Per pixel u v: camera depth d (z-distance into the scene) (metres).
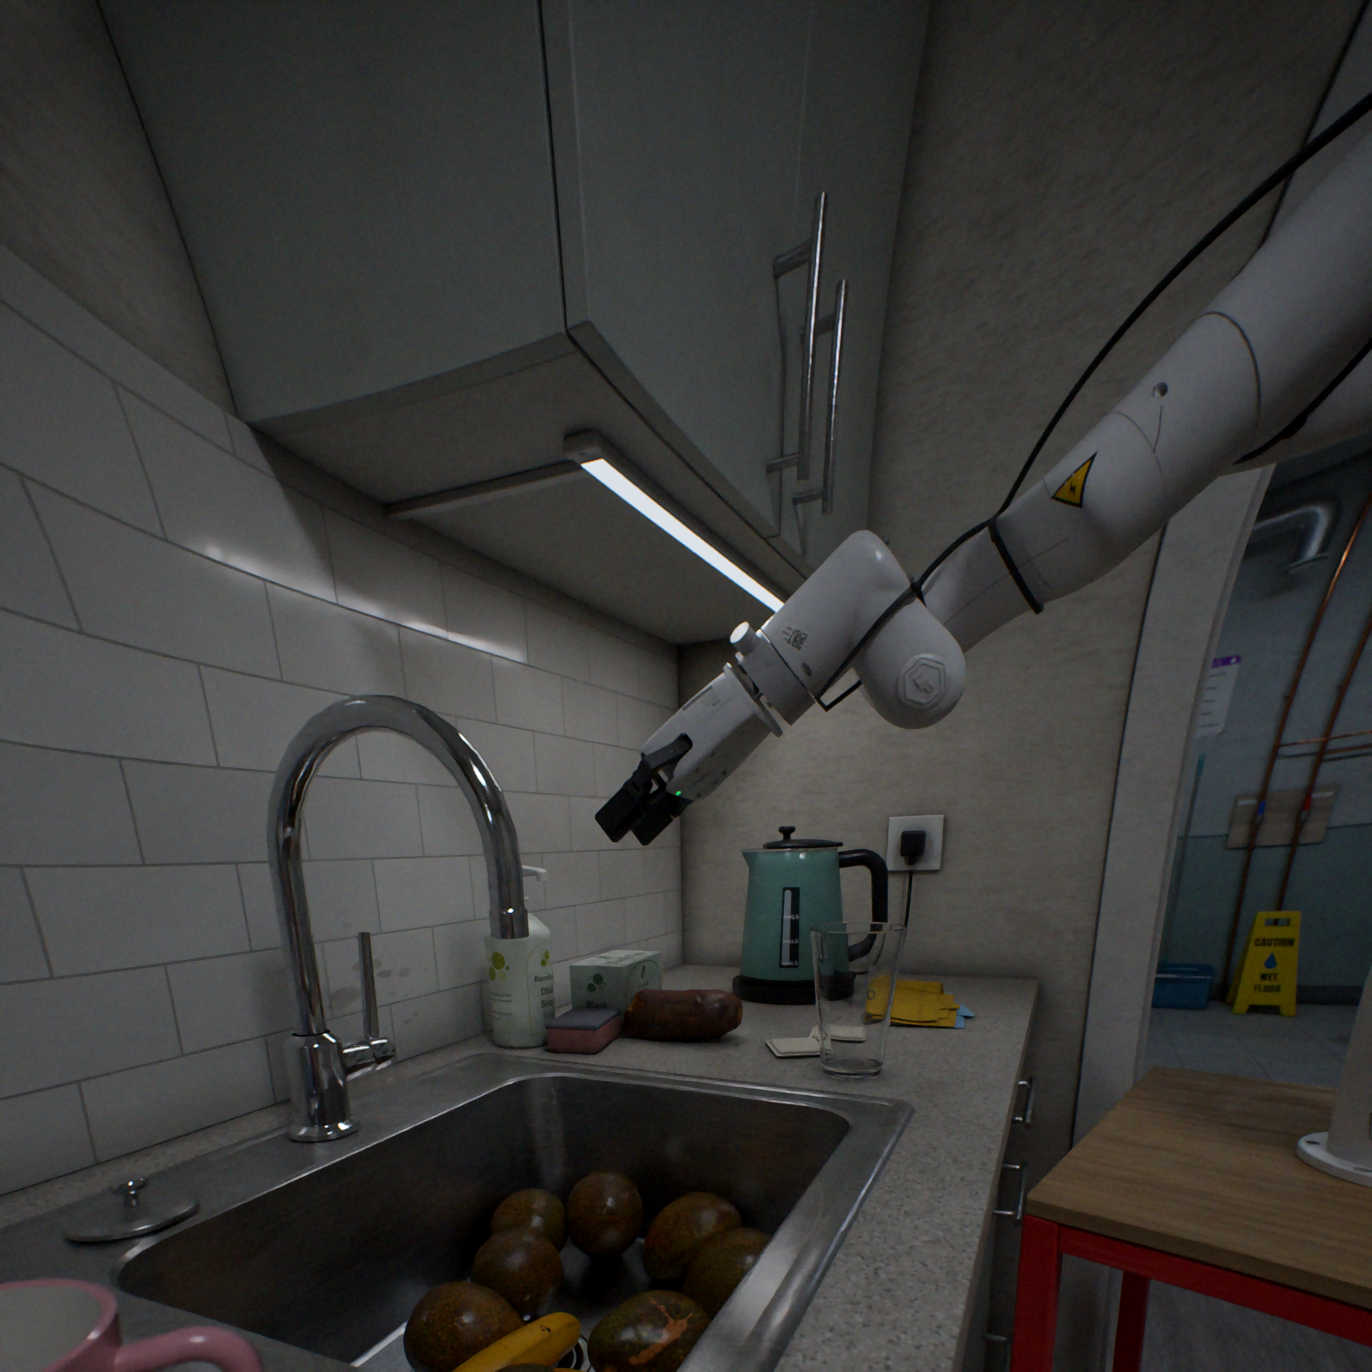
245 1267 0.548
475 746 0.948
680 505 0.808
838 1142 0.685
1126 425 0.595
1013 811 1.230
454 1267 0.732
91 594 0.594
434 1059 0.889
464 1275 0.743
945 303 1.147
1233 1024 4.696
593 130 0.554
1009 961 1.281
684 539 0.863
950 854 1.282
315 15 0.596
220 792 0.676
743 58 0.722
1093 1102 1.268
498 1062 0.861
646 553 0.940
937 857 1.283
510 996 0.908
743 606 1.161
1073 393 0.633
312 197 0.621
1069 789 1.193
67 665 0.582
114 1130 0.625
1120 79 1.075
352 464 0.733
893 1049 0.882
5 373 0.573
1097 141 1.083
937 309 1.151
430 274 0.595
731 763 0.733
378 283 0.613
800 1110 0.710
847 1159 0.581
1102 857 1.195
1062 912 1.234
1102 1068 1.251
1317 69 1.029
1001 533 0.670
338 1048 0.648
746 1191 0.747
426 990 0.907
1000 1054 0.852
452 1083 0.790
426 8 0.566
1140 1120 0.798
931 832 1.278
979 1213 0.501
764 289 0.799
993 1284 1.419
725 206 0.715
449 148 0.574
